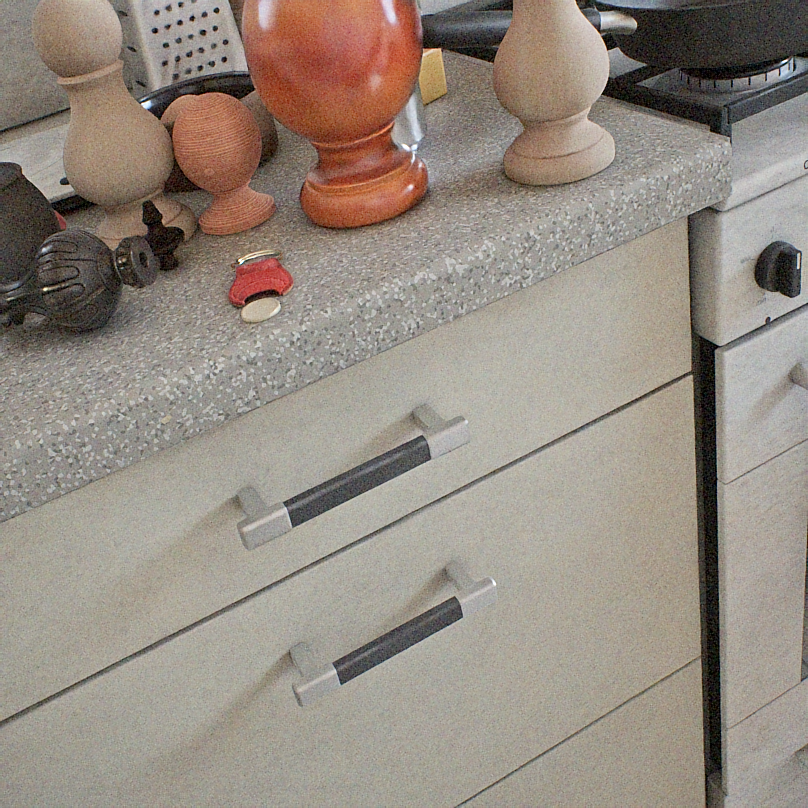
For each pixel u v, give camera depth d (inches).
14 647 22.64
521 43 23.06
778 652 36.03
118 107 24.42
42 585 22.33
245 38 22.89
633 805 37.58
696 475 32.62
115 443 20.05
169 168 25.47
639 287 27.08
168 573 23.76
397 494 26.06
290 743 27.91
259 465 23.72
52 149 33.84
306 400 23.60
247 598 25.33
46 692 23.52
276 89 22.67
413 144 28.33
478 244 22.40
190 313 22.43
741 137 28.30
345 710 28.40
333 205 24.30
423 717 30.06
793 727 38.77
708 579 34.55
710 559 33.92
